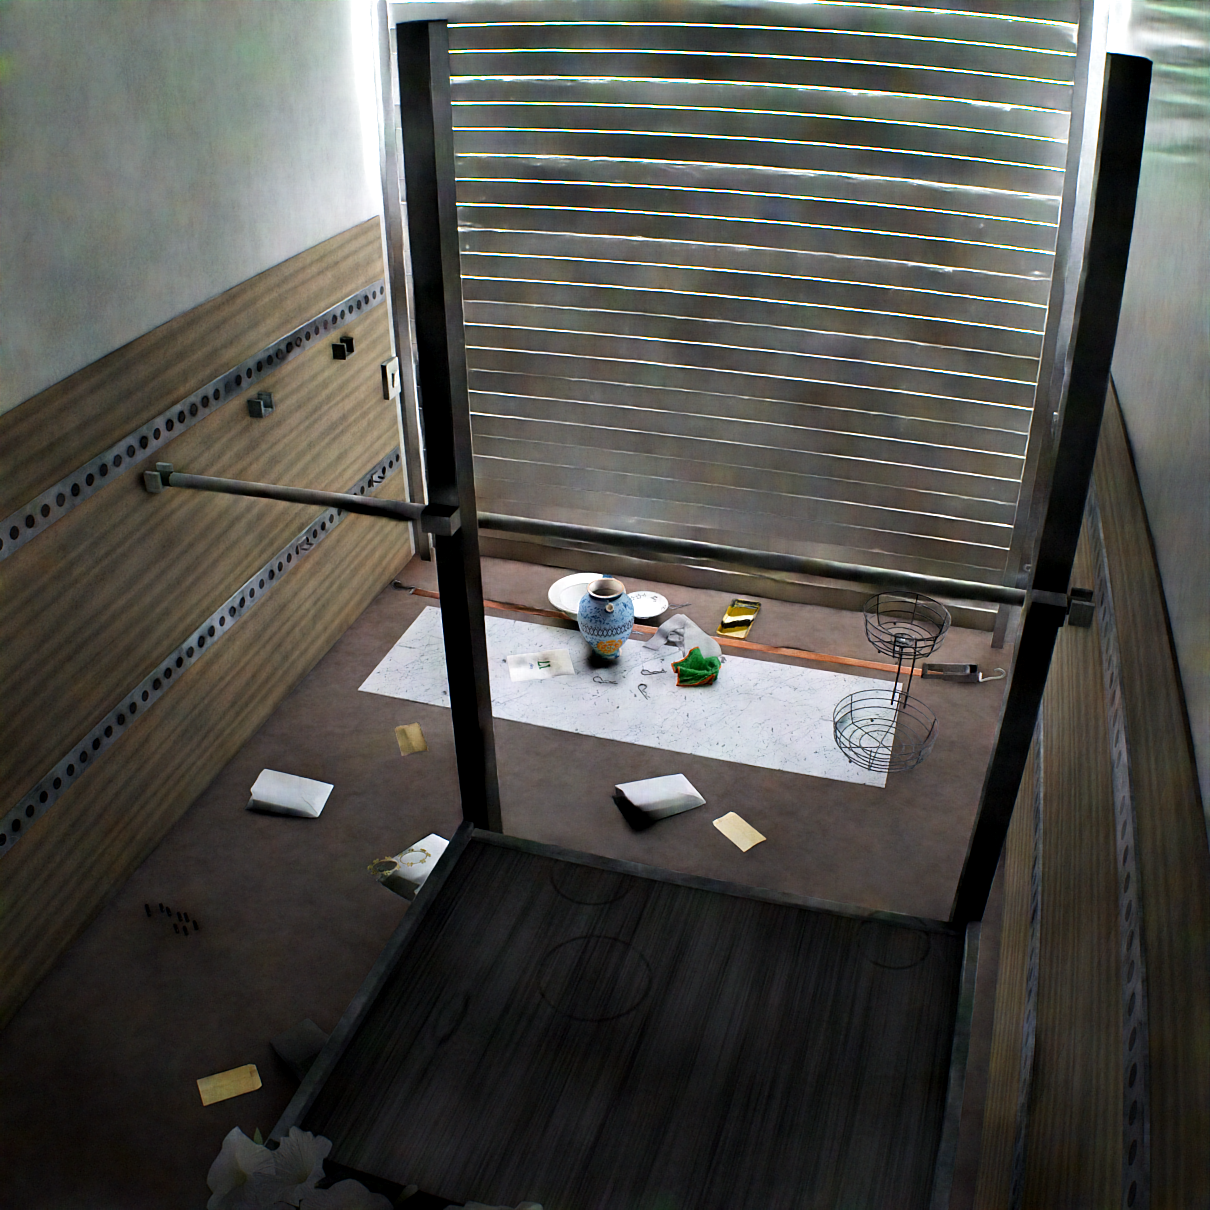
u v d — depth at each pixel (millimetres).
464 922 1141
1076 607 1957
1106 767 1589
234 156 2583
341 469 3367
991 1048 2164
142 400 2428
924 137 2765
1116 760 1494
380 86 3137
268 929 2494
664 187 3257
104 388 2296
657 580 3779
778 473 3440
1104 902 1415
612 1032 1021
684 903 1161
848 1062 982
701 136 2946
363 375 3399
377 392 3503
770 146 2904
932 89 2686
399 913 2546
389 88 3089
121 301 2305
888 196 2884
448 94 876
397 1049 1002
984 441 3173
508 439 3667
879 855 2683
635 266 3214
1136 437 1770
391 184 3246
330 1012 2295
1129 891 1258
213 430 2712
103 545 2380
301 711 3201
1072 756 1926
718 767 2980
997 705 3178
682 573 3735
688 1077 975
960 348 3051
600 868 1207
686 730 3111
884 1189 865
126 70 2147
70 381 2189
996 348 3009
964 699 3207
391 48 3049
